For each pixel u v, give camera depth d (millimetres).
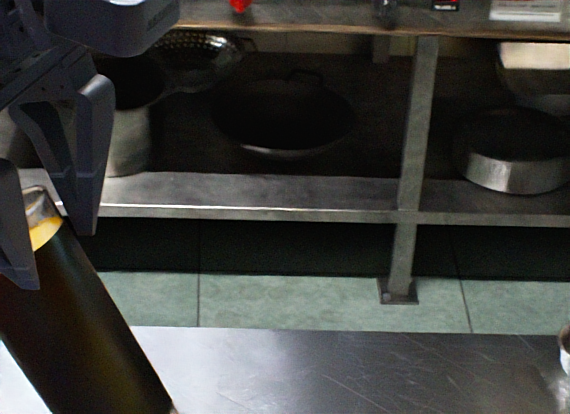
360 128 3323
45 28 674
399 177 3160
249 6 2749
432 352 1606
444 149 3265
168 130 3276
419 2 2754
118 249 3276
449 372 1579
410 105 2924
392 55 3624
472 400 1543
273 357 1586
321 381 1557
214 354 1585
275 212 3043
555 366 1596
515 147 3160
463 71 3572
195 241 3316
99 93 719
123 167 3093
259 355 1588
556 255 3337
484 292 3208
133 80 3231
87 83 722
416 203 3046
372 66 3571
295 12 2758
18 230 685
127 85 3243
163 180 3106
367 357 1593
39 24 624
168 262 3245
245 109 3289
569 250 3356
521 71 3584
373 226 3399
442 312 3141
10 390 1522
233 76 3497
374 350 1604
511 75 3565
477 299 3186
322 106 3294
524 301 3188
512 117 3267
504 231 3408
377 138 3290
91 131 722
